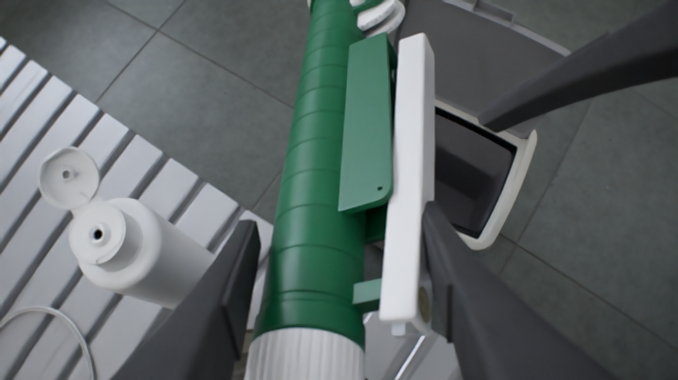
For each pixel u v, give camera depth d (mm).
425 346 367
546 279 1091
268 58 1303
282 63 1295
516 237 1124
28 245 409
